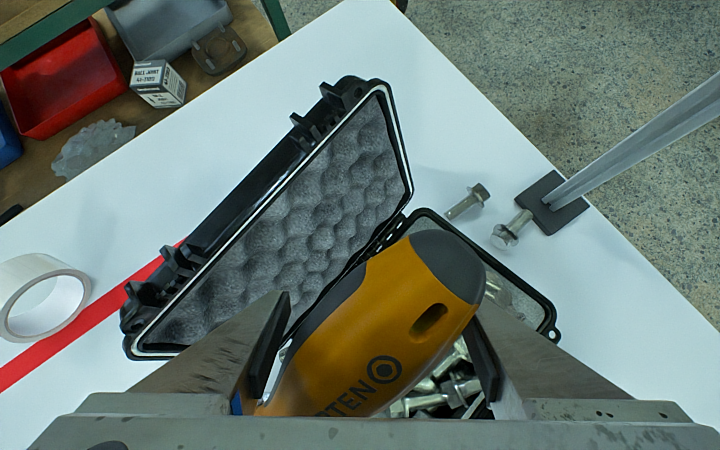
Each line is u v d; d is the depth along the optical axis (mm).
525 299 315
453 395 290
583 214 392
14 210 801
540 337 78
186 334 208
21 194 831
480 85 1319
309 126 176
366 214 306
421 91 458
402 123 449
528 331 81
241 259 199
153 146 485
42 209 479
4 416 408
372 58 481
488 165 420
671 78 1237
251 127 474
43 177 836
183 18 914
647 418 55
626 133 1203
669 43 1273
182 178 466
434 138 438
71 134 861
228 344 78
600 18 1334
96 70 902
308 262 281
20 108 866
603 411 56
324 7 1508
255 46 866
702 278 1056
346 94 179
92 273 444
